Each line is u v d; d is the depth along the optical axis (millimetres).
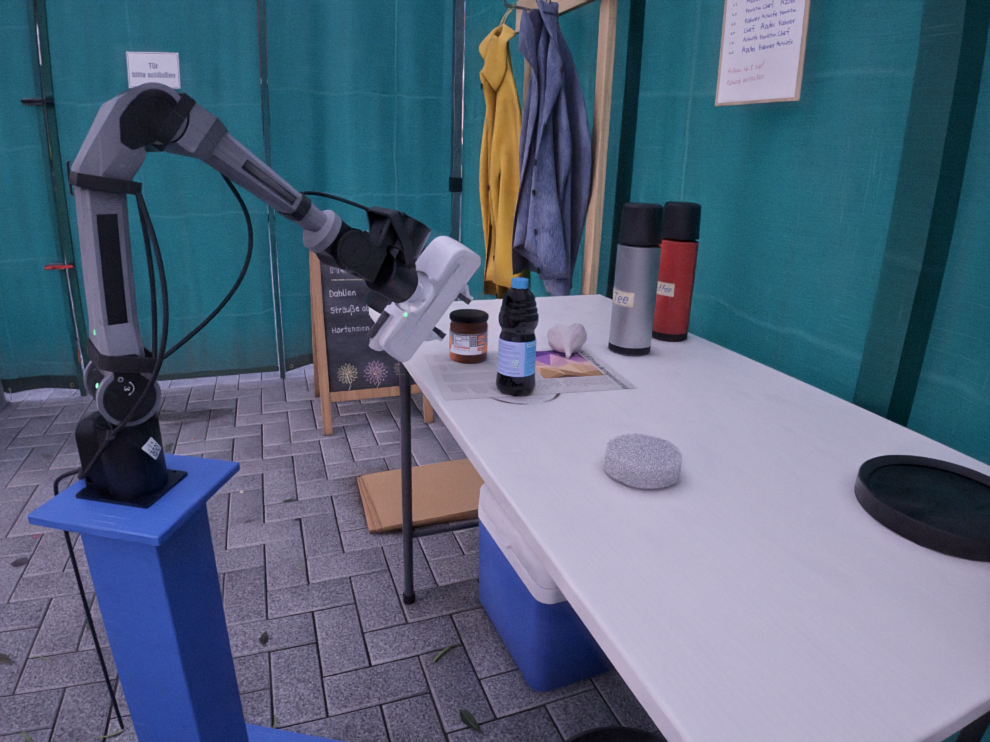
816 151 1063
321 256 767
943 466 646
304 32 2612
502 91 1802
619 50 1651
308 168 2799
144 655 677
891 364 888
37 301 2542
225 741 776
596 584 481
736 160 1323
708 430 773
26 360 2599
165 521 601
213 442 2327
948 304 898
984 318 846
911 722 347
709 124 1374
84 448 624
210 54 2493
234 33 2498
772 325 1204
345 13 2637
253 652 1335
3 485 1934
